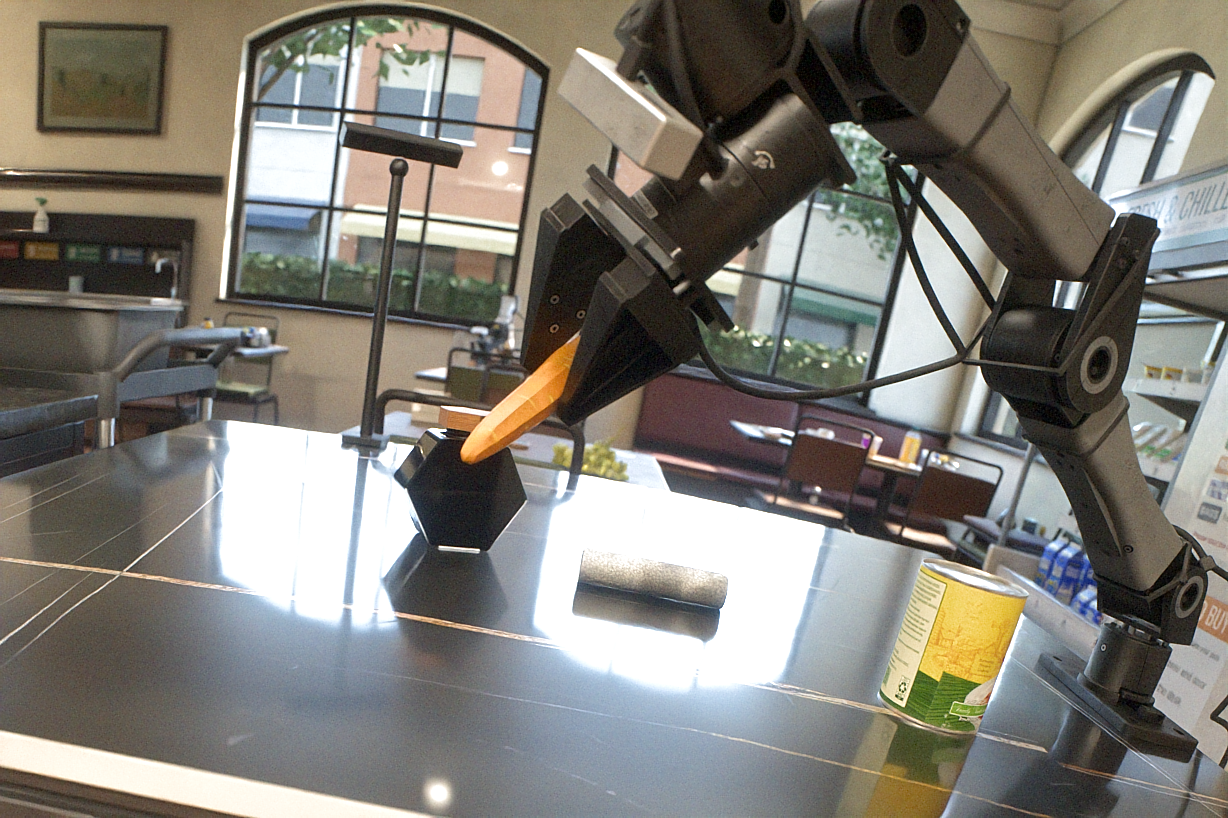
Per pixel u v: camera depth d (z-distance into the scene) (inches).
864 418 200.88
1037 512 154.17
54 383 53.84
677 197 17.08
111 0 180.25
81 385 53.72
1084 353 20.29
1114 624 29.28
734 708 22.62
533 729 19.62
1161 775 24.12
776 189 16.72
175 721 17.59
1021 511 160.52
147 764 16.17
